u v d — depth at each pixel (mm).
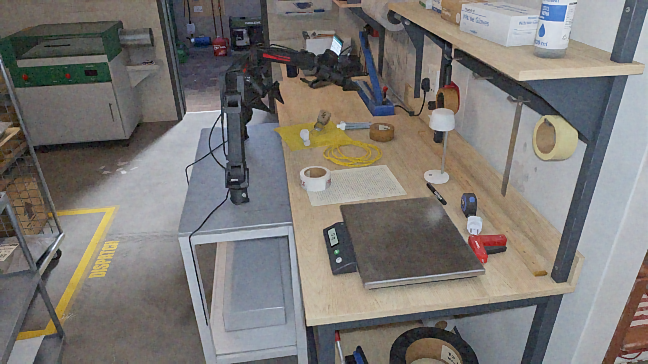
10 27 4083
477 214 1469
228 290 1989
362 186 1639
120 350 2110
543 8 911
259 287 2003
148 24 4248
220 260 2333
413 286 1177
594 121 970
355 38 3791
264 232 1552
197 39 7455
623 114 986
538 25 935
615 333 1243
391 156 1855
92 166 3808
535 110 1235
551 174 1267
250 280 2044
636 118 951
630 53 893
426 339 1744
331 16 4460
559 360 1300
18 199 2748
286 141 2000
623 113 986
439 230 1318
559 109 944
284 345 1849
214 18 7510
